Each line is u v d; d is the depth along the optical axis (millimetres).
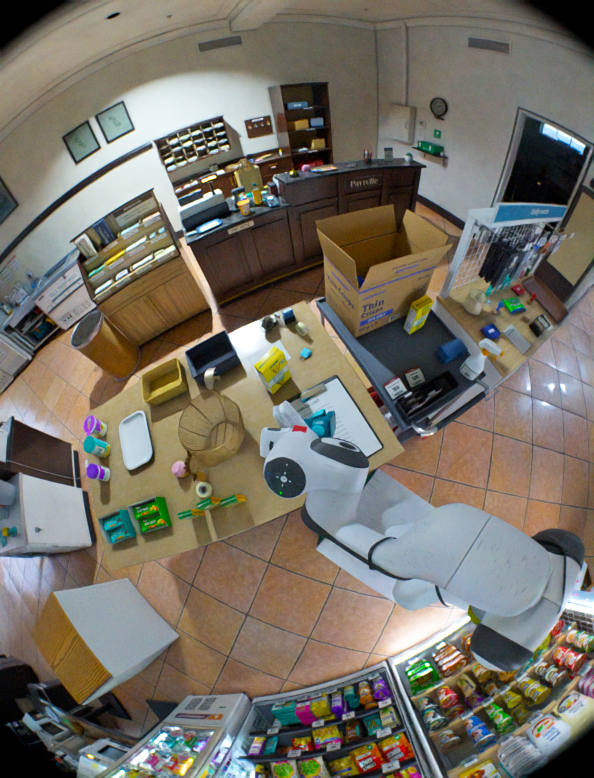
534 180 2597
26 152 860
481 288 1053
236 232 1775
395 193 1942
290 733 495
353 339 1051
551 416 1507
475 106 1164
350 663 993
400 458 1606
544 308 957
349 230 880
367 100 2176
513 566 148
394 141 2649
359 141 2883
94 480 846
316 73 1660
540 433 1473
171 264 1770
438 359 960
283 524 1513
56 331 2924
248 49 1124
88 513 1590
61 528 1199
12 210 1296
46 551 1108
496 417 1609
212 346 1043
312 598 1265
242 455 839
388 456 779
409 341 1016
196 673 981
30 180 1209
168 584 1351
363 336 1052
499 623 148
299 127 2248
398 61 1279
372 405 862
